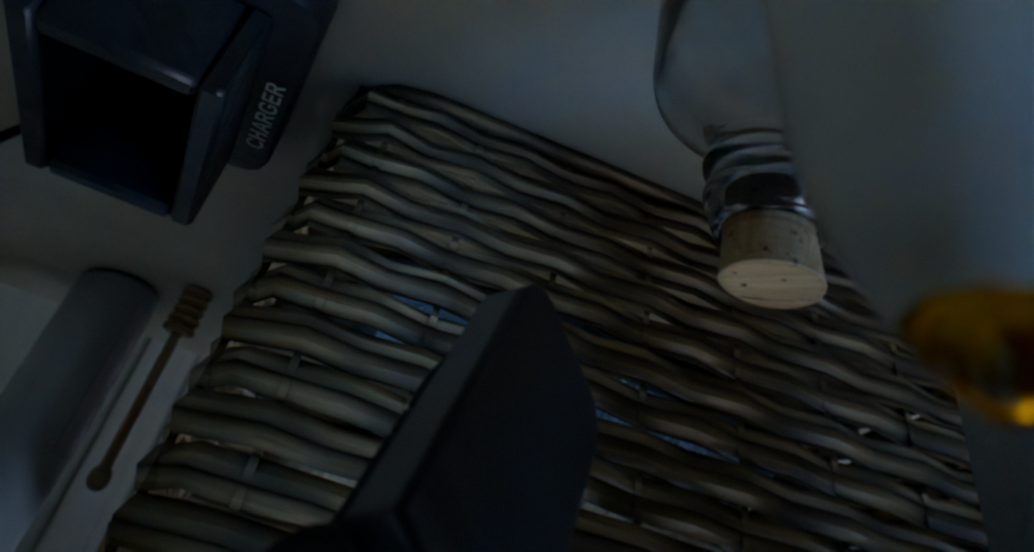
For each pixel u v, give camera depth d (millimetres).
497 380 75
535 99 250
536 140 262
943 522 226
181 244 410
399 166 234
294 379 183
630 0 208
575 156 264
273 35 224
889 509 221
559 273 231
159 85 259
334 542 56
